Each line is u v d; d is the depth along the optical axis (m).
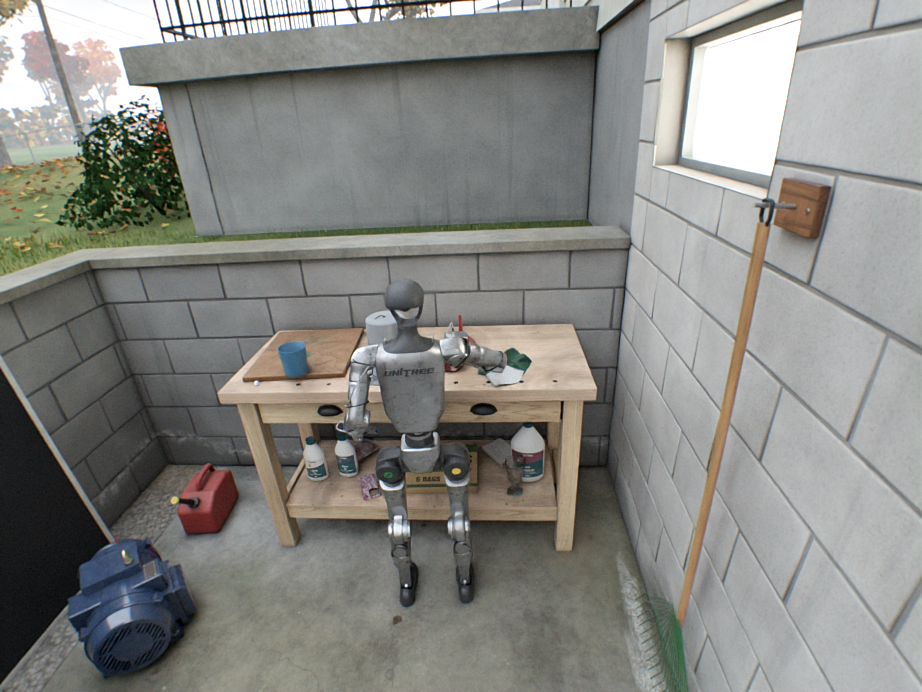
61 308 2.073
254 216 3.092
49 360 2.010
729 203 1.139
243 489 2.536
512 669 1.626
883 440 0.682
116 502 2.358
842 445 0.772
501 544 2.123
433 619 1.812
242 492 2.515
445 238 2.137
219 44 2.567
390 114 2.774
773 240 0.960
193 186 3.021
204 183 3.008
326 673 1.643
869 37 0.686
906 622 0.636
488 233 2.184
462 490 1.688
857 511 0.736
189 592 1.824
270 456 1.955
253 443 1.916
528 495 2.051
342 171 2.934
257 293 2.238
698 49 1.505
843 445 0.771
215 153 2.931
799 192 0.838
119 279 2.251
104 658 1.622
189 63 2.617
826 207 0.799
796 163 0.881
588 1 2.645
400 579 1.869
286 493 2.093
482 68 2.639
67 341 2.102
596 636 1.715
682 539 1.482
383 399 1.453
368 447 2.362
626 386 2.137
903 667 0.639
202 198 3.052
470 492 2.080
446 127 2.787
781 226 0.898
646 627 1.733
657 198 1.659
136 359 2.448
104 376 2.308
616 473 2.344
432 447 1.552
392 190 2.966
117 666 1.595
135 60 2.624
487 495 2.065
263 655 1.710
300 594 1.938
